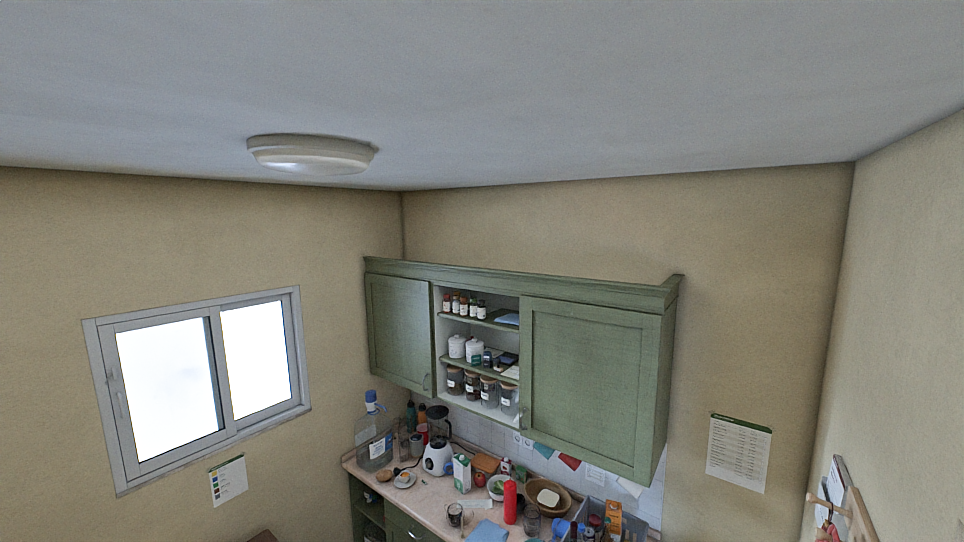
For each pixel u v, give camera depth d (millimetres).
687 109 578
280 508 1982
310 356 2048
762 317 1370
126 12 295
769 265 1336
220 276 1660
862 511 792
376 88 474
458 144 850
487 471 2092
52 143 808
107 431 1403
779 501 1418
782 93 504
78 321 1313
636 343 1325
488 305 2135
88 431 1358
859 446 879
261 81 447
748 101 539
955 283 558
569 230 1785
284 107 554
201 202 1579
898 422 694
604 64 403
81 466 1351
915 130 737
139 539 1505
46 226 1234
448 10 295
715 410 1508
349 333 2243
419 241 2437
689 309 1515
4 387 1192
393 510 2027
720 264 1427
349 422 2298
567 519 1833
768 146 902
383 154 981
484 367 1881
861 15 306
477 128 695
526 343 1606
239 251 1714
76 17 302
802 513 1379
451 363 1966
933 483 561
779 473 1405
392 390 2570
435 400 2559
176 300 1537
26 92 480
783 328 1336
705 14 303
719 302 1447
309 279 2005
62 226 1263
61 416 1299
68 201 1270
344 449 2285
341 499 2299
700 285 1478
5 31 323
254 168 1247
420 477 2134
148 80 441
